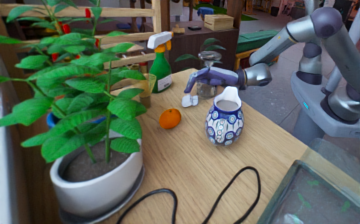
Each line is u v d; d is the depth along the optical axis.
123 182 0.316
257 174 0.434
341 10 5.898
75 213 0.294
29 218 0.314
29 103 0.210
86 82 0.248
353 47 0.561
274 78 2.736
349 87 0.706
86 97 0.268
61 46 0.332
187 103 0.597
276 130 0.583
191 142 0.487
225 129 0.448
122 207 0.339
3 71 0.826
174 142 0.479
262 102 2.108
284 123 1.846
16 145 0.374
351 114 0.724
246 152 0.489
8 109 0.410
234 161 0.459
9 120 0.232
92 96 0.272
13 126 0.405
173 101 0.624
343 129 0.755
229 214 0.360
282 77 2.818
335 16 0.493
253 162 0.466
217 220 0.349
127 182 0.324
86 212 0.298
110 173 0.292
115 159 0.332
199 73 0.564
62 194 0.278
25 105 0.207
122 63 1.090
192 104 0.608
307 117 0.979
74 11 0.853
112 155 0.339
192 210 0.356
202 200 0.373
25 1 2.434
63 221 0.305
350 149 1.702
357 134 0.778
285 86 2.566
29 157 0.402
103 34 3.139
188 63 1.631
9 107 0.410
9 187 0.243
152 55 1.214
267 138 0.546
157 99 0.620
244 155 0.479
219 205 0.370
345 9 5.883
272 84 2.551
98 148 0.347
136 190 0.354
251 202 0.385
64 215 0.314
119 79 0.329
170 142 0.478
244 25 5.911
